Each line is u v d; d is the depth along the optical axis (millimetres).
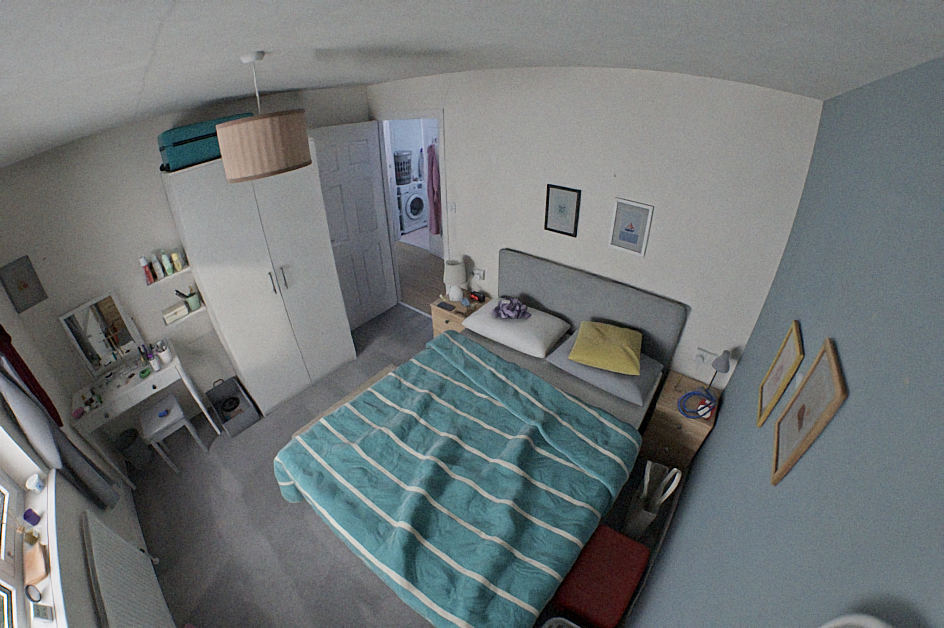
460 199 2758
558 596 1392
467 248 2953
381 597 1525
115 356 1781
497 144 2318
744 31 572
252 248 2071
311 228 2386
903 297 375
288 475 1705
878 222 507
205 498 1888
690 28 668
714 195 1606
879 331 436
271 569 1575
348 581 1583
